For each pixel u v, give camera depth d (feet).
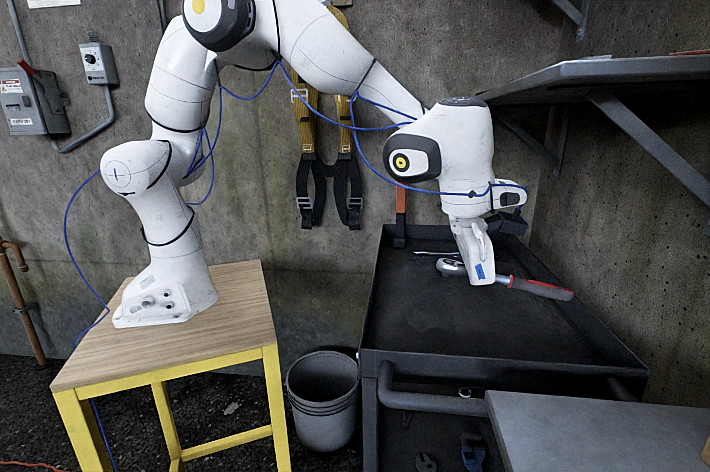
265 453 4.309
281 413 2.411
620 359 1.897
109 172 1.951
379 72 1.959
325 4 3.559
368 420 2.065
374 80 1.981
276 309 5.143
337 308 4.982
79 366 1.979
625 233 2.433
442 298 2.808
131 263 5.259
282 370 5.508
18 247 5.261
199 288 2.535
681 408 1.374
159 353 2.077
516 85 1.853
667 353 2.030
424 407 1.602
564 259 3.326
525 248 3.373
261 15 1.785
